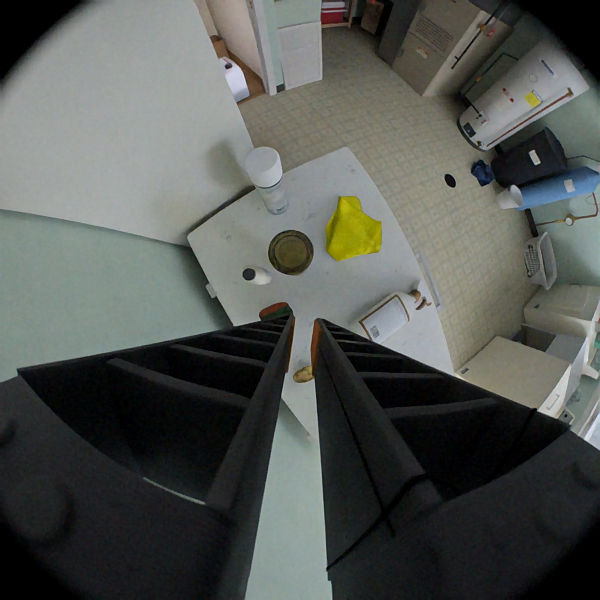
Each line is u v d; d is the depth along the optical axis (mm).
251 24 432
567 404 618
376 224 516
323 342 62
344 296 555
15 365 66
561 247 909
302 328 569
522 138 740
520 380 858
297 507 386
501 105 554
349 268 544
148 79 98
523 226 1265
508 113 559
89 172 156
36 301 118
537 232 1178
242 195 555
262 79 1028
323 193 516
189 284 582
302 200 520
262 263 547
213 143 290
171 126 196
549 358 739
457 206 1291
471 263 1356
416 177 1274
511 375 961
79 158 123
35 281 120
